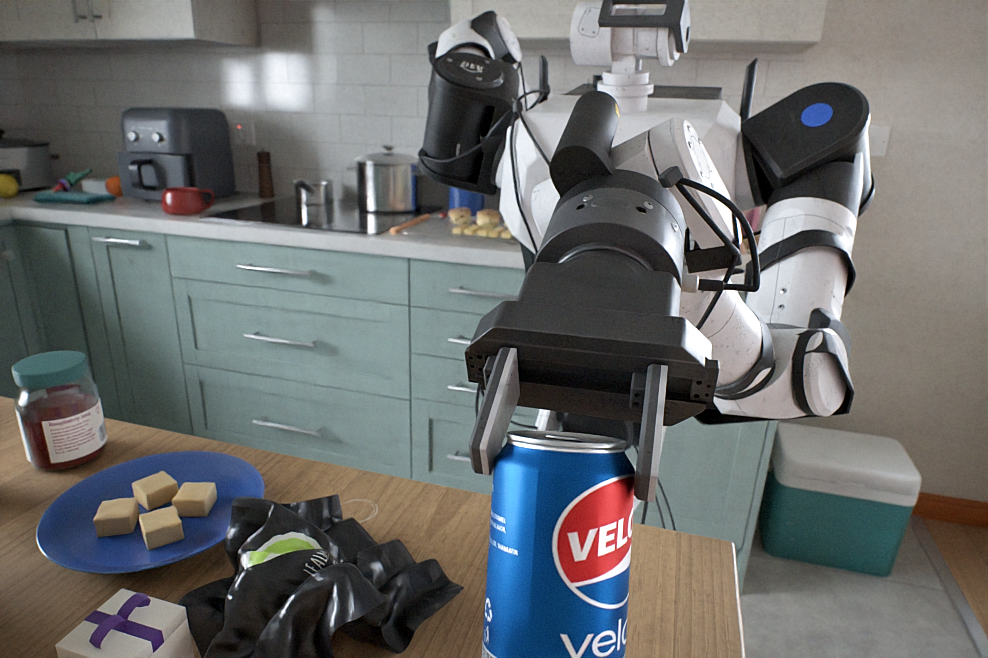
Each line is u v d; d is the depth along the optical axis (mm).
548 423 922
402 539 554
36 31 2128
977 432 2017
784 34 1533
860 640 1626
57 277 2125
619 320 312
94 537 530
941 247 1884
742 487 1664
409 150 2248
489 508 600
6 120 2603
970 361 1958
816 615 1706
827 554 1875
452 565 524
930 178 1837
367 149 2291
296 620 397
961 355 1960
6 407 755
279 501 599
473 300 1712
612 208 364
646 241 354
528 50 2032
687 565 532
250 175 2459
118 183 2251
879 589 1805
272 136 2381
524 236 767
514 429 1802
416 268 1730
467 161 838
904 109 1802
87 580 492
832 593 1786
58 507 549
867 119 636
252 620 409
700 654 445
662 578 517
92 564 492
